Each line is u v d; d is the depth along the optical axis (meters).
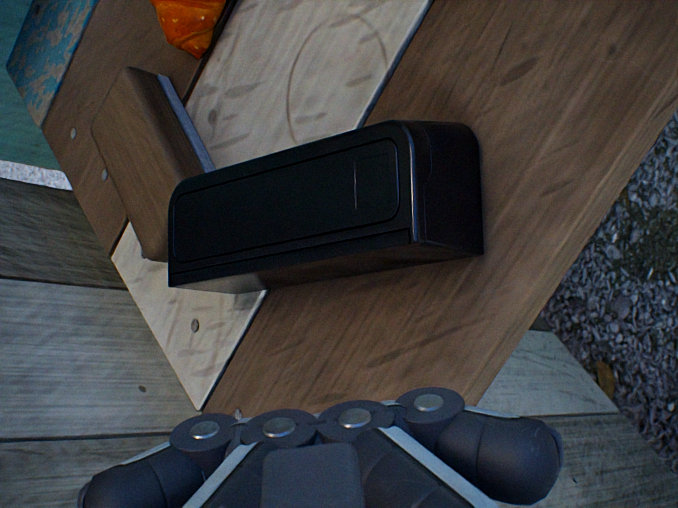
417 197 0.378
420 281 0.436
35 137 0.764
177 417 0.665
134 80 0.540
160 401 0.667
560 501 0.920
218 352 0.523
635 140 0.375
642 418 1.216
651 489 1.080
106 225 0.602
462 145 0.408
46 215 0.756
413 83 0.449
